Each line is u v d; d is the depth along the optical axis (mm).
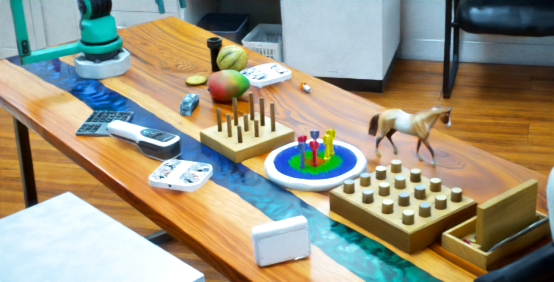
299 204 2213
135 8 4823
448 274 1925
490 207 1927
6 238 1945
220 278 3329
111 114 2708
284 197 2247
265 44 4775
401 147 2459
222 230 2123
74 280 1793
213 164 2420
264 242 1959
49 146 4376
